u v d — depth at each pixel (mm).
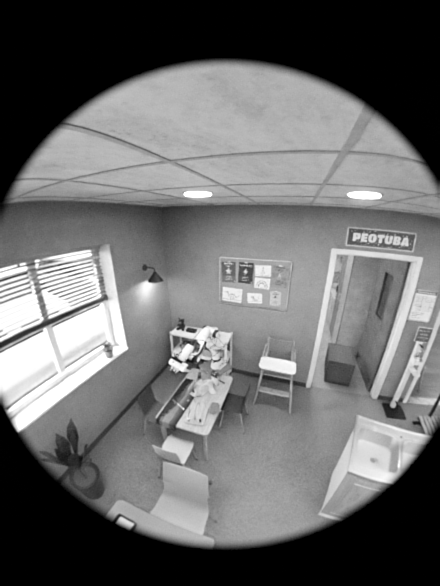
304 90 292
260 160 743
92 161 680
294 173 918
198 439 2452
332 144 533
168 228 3114
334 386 3293
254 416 2784
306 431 2544
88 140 487
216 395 2458
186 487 1430
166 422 2088
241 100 345
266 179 1083
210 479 1975
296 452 2283
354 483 1309
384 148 493
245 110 384
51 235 1615
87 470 1739
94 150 571
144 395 2417
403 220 2171
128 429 2528
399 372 2751
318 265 2649
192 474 1383
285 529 1528
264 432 2550
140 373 3029
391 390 2873
